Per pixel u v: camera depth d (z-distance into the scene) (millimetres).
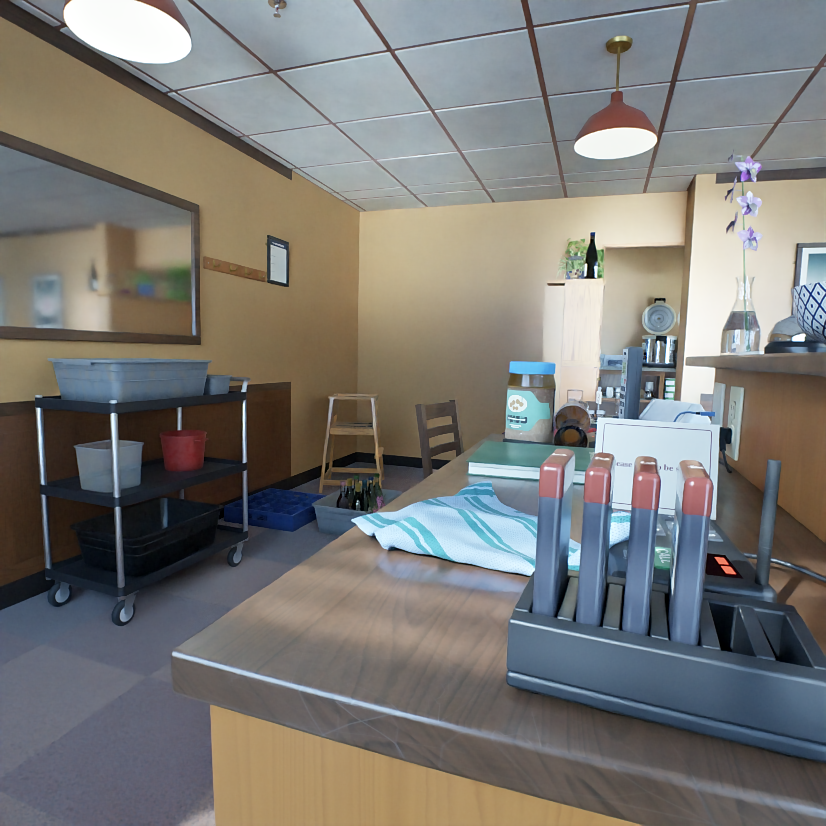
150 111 2665
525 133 3149
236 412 3479
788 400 616
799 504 563
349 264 4895
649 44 2196
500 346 4714
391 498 3319
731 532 526
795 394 595
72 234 2304
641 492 245
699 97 2630
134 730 1462
